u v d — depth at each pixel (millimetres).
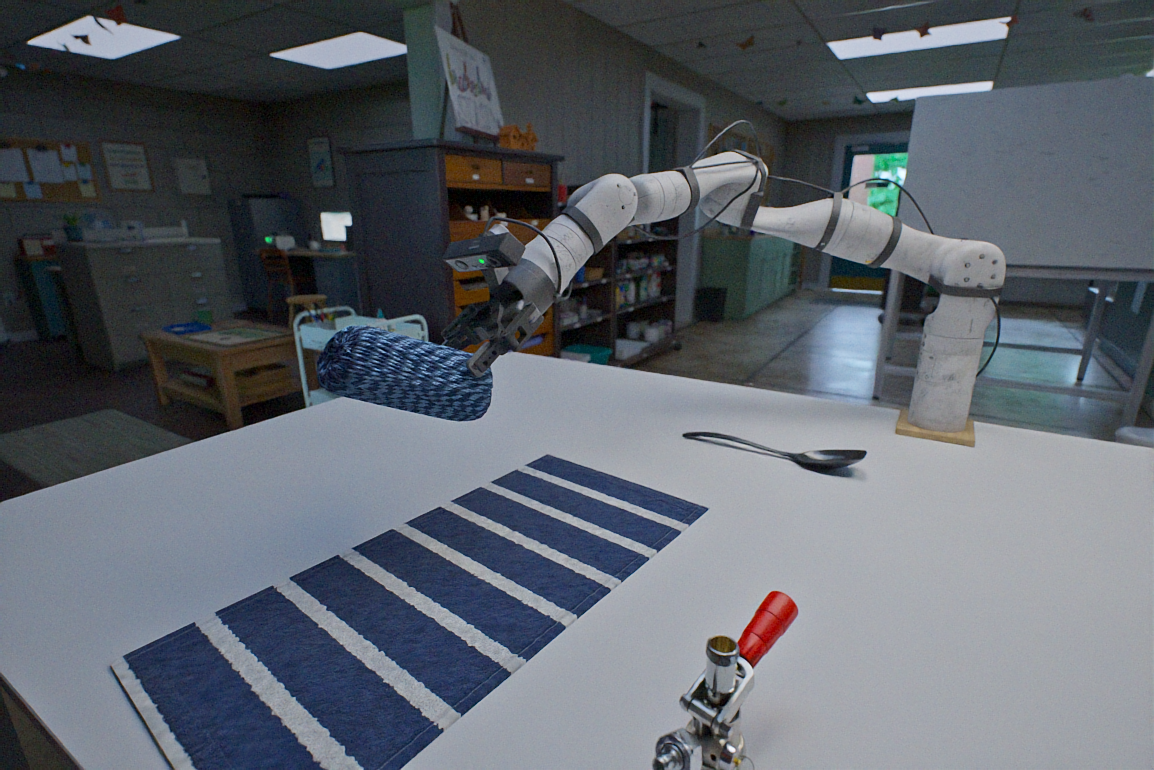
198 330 3498
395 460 953
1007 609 592
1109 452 974
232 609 590
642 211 837
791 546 705
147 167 6079
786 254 7466
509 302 695
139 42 4444
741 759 412
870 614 586
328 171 6692
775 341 5334
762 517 772
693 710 401
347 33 4251
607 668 518
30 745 1311
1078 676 507
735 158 946
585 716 469
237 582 640
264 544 713
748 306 6348
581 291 4099
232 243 6933
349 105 6256
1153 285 4044
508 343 637
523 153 2428
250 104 6861
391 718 463
